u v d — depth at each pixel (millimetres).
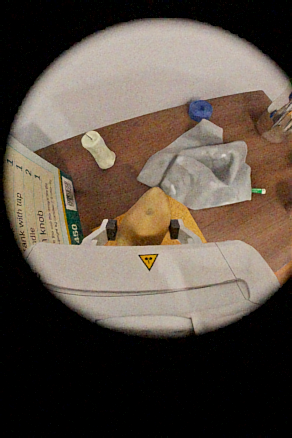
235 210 371
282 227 353
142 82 384
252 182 398
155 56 326
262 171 411
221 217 365
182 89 453
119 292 80
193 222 356
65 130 434
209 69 409
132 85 382
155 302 77
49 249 98
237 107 501
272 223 357
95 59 284
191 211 370
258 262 99
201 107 476
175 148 395
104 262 96
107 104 410
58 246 103
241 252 112
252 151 435
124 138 447
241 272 95
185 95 482
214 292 84
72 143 442
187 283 87
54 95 318
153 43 294
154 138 448
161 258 104
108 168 411
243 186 366
